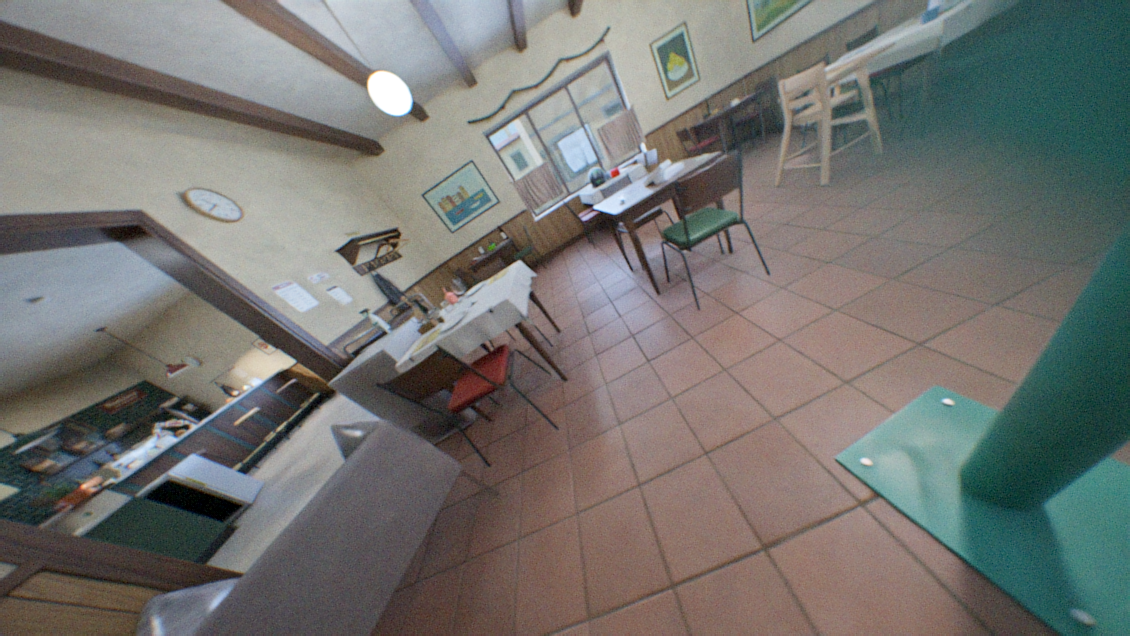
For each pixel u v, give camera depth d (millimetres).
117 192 1435
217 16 1422
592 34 3476
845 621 517
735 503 774
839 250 1364
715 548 715
